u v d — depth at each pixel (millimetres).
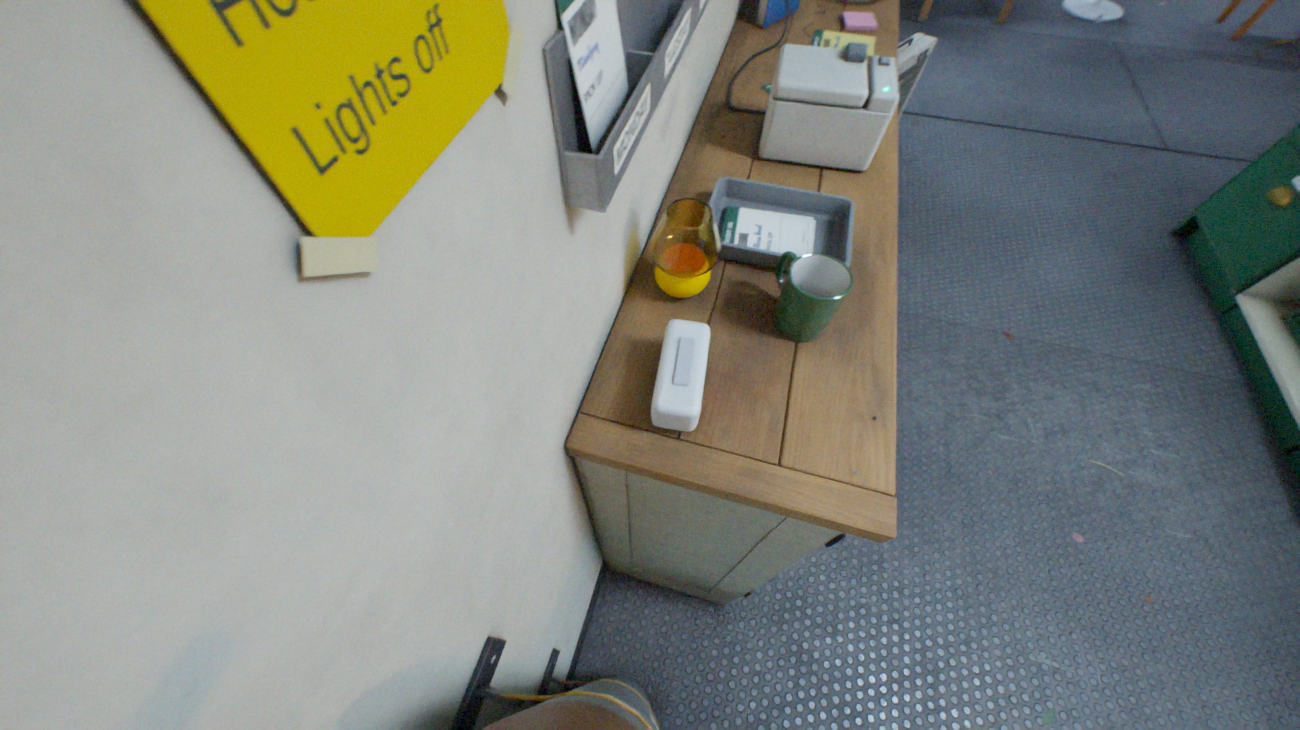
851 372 630
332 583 230
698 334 582
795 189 770
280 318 168
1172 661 1221
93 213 113
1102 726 1151
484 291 303
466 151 249
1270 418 1578
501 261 315
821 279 640
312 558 213
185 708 169
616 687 701
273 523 187
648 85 427
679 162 878
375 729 305
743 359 643
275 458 180
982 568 1344
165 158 124
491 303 316
